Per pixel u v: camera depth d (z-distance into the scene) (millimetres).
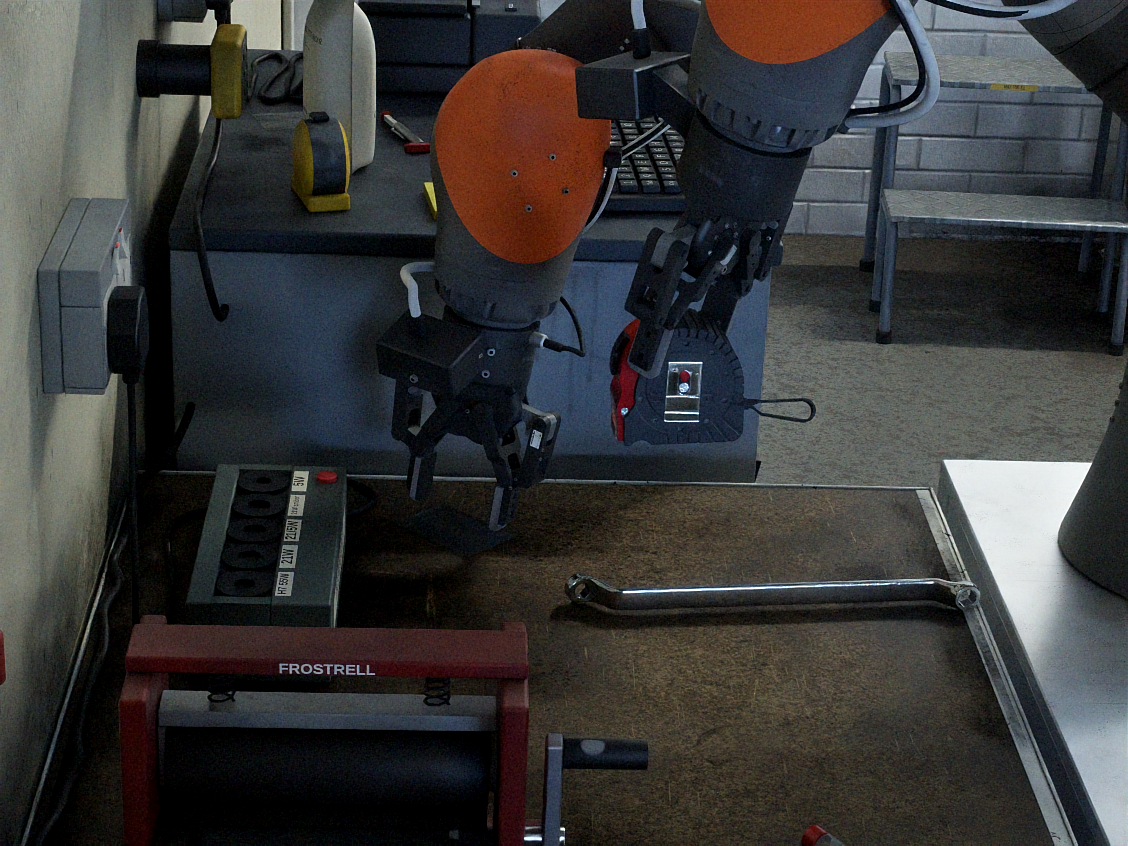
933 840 1555
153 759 1342
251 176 2130
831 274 4967
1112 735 1801
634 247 2017
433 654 1340
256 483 1856
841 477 4058
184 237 2000
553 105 1751
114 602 1802
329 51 2098
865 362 4534
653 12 1761
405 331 1795
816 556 1920
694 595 1817
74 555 1732
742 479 2112
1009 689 1737
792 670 1750
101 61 1809
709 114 1449
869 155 5116
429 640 1355
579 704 1693
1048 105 5086
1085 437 4254
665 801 1584
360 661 1331
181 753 1351
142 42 2015
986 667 1765
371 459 2092
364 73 2112
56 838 1517
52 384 1577
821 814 1577
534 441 1864
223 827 1359
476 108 1758
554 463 2100
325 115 2049
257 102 2338
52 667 1646
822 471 4077
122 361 1588
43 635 1605
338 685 1704
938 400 4380
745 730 1670
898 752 1652
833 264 5023
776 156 1460
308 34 2129
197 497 1972
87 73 1741
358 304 2034
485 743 1363
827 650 1780
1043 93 5075
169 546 1880
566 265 1832
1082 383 4482
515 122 1749
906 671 1756
